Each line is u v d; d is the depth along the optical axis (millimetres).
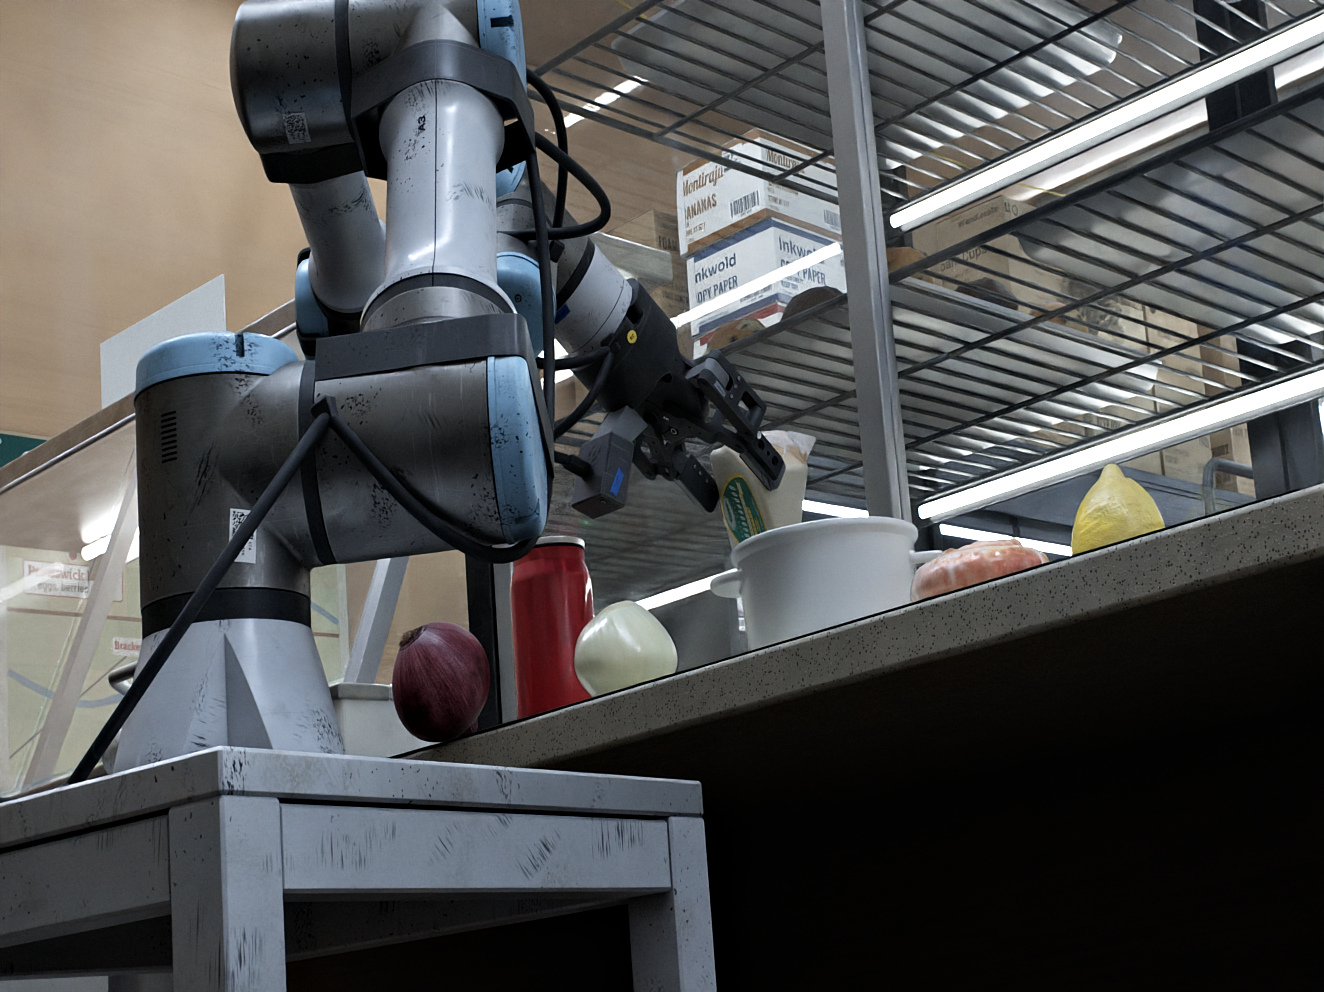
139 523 1062
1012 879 1773
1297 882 1585
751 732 1377
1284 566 1035
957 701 1348
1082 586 1117
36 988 2145
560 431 1469
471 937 1817
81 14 5454
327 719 1041
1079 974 1718
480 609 1895
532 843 967
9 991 2186
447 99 1161
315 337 1385
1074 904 1727
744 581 1346
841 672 1233
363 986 1721
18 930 874
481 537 1062
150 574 1044
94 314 5317
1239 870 1621
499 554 1069
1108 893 1704
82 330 5282
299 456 1016
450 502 1043
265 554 1042
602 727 1378
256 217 5764
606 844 1016
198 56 5716
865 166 1617
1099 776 1719
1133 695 1415
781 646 1270
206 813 811
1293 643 1276
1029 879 1760
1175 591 1076
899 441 1587
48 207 5273
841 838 1912
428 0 1194
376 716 1833
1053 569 1131
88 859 852
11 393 5100
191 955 807
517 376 1043
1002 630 1152
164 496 1043
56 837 874
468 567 1912
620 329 1487
